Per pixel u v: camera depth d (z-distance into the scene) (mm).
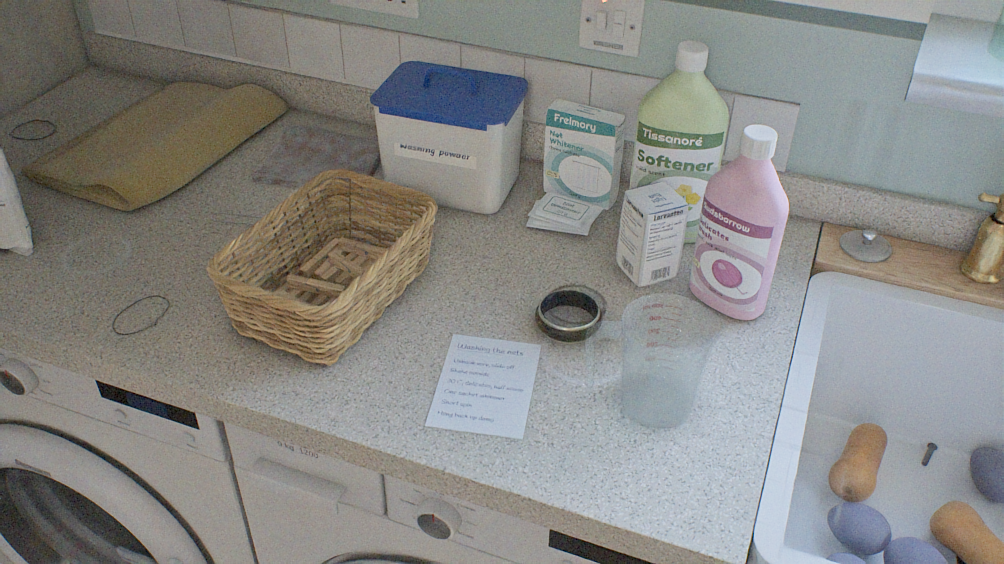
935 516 1156
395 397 1028
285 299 1000
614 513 910
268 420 1011
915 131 1200
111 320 1121
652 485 937
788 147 1270
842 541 1149
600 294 1171
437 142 1248
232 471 1208
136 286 1172
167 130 1395
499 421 1001
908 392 1266
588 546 1005
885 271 1217
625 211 1161
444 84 1282
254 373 1054
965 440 1276
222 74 1551
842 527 1144
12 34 1500
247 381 1044
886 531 1128
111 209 1303
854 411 1317
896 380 1262
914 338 1215
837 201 1277
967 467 1273
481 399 1026
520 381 1048
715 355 1088
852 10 1142
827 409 1333
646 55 1275
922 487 1245
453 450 969
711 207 1082
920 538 1181
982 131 1169
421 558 1167
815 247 1256
